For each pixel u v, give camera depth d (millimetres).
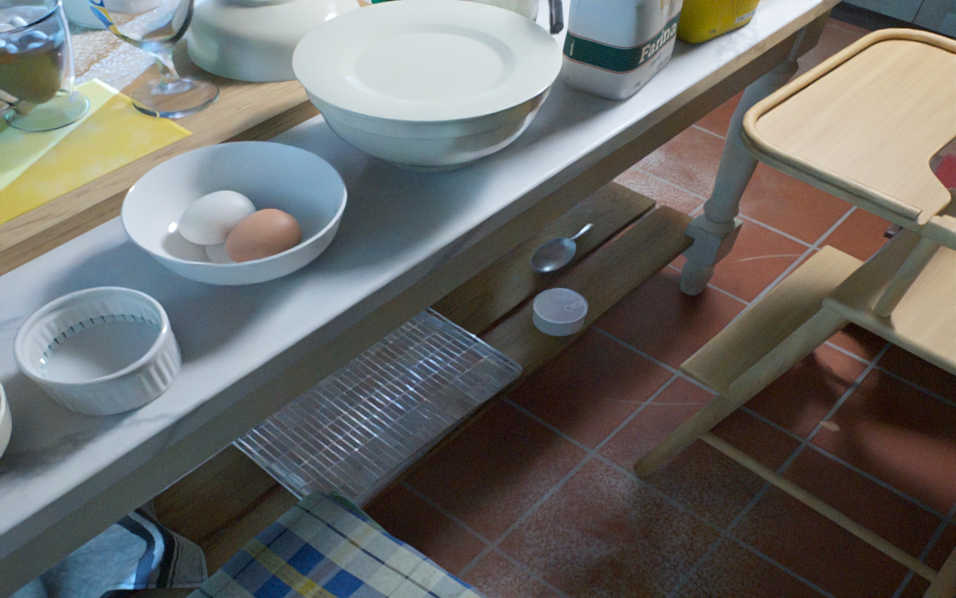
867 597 1264
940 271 1004
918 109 931
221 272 545
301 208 640
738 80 1086
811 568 1297
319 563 813
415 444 1236
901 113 925
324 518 850
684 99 809
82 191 640
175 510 1155
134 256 623
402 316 808
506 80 636
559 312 1374
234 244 580
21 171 655
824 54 2394
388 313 783
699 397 1530
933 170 1379
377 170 698
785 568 1299
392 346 1368
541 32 675
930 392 1545
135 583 1011
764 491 1396
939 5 2275
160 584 1029
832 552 1317
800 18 911
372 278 610
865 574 1290
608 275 1492
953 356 910
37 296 592
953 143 2098
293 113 729
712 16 821
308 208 638
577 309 1379
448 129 600
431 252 632
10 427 480
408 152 627
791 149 874
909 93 954
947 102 942
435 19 699
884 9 2380
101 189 642
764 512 1366
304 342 577
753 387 1133
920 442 1465
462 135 608
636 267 1507
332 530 840
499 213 672
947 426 1490
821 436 1473
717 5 813
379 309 766
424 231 646
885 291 925
